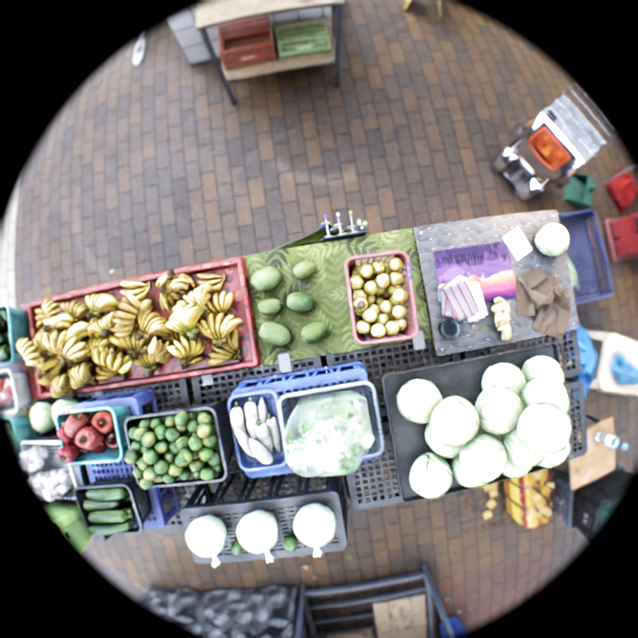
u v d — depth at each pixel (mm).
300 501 1024
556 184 2003
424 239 1282
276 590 2100
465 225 1284
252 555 1018
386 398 1001
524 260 1280
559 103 1589
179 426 1004
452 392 1028
